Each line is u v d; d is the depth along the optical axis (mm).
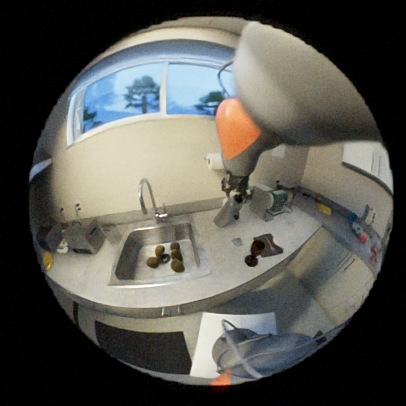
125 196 598
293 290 783
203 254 478
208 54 285
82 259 289
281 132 67
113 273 307
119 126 391
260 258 442
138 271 488
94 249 355
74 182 375
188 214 797
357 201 460
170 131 530
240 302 803
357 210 461
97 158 415
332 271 451
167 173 642
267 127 73
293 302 650
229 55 307
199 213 818
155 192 667
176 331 507
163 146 558
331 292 368
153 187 648
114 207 593
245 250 496
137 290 278
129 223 665
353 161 361
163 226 669
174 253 566
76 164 343
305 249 806
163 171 627
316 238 692
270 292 846
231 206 439
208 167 653
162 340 383
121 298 223
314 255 690
